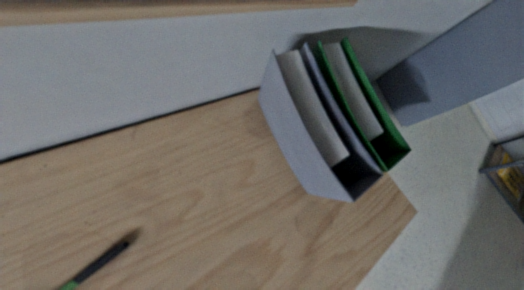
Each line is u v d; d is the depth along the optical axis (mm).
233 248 148
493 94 2274
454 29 1202
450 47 1225
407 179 1233
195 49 141
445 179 1504
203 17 126
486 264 1191
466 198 1542
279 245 210
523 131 2216
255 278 144
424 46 1285
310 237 268
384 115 382
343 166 343
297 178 328
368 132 331
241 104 297
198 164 171
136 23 67
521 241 1672
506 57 1123
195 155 173
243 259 149
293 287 177
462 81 1228
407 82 1373
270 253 188
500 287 1097
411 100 1385
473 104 2367
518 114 2210
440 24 976
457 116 2114
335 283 236
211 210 154
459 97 1250
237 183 214
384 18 515
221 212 165
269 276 162
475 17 1151
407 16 607
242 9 150
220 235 144
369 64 915
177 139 158
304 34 325
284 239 225
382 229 419
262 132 314
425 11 662
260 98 321
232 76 247
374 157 312
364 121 336
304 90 264
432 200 1277
